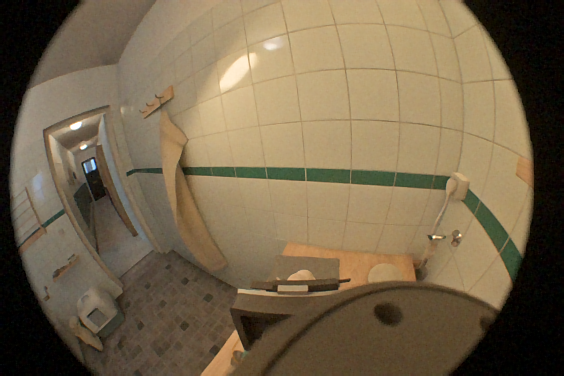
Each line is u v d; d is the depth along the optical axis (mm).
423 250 404
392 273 390
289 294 97
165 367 429
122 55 762
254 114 510
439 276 253
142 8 371
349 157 434
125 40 601
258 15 332
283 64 394
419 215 379
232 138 591
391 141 355
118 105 1062
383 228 466
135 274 1353
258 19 340
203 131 644
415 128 302
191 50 487
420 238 399
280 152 529
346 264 505
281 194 600
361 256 519
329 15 261
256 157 580
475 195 168
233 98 515
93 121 1876
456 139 233
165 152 672
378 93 319
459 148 234
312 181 523
